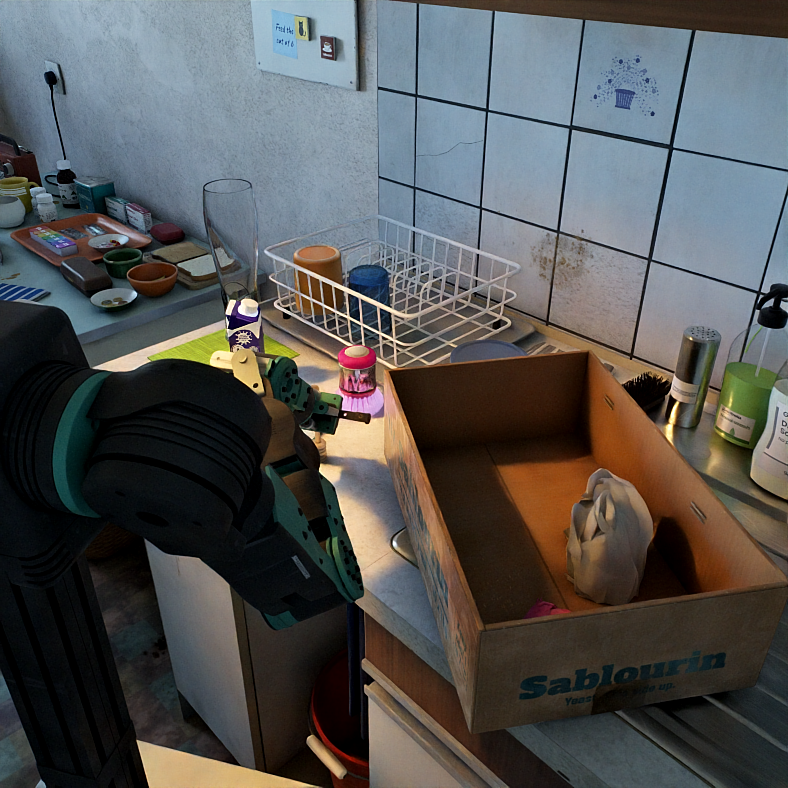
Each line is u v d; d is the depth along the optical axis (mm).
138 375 490
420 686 830
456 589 647
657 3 668
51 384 497
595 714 669
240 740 1401
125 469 453
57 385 494
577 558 759
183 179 1988
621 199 1092
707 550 736
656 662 646
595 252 1156
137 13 1856
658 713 671
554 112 1120
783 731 664
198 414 476
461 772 836
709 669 665
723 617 631
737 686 686
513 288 1300
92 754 692
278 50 1508
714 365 1081
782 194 934
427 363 1146
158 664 1784
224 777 1055
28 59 2423
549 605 711
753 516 897
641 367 1166
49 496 489
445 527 682
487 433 993
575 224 1164
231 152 1778
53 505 498
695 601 614
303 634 1332
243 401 491
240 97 1674
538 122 1147
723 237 1005
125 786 759
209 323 1837
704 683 674
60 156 2524
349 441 1018
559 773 660
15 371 494
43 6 2210
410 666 830
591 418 967
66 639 638
